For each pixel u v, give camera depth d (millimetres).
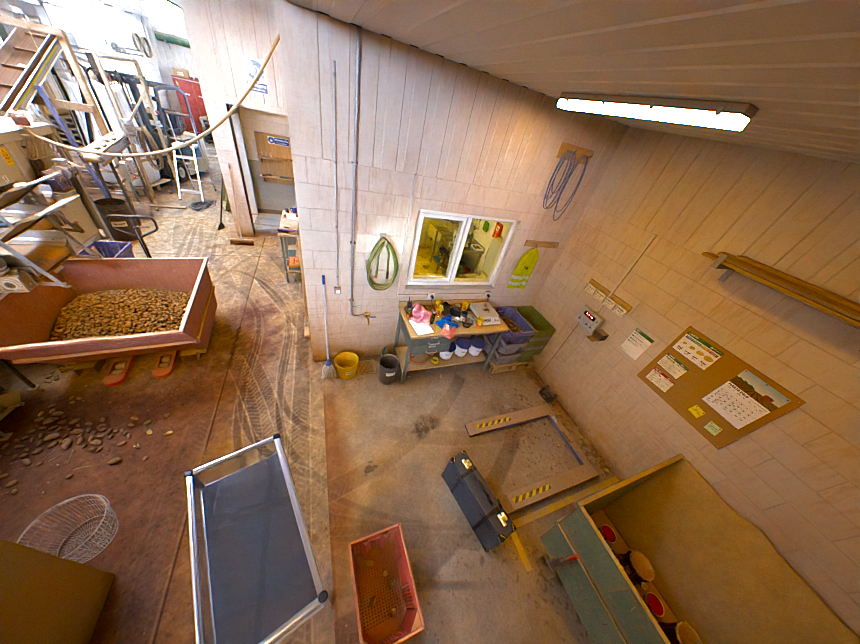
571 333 3583
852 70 688
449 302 3554
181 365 3031
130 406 2581
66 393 2543
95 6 7305
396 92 1964
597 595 1809
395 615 1889
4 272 2034
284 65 1690
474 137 2344
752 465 2083
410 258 3006
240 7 3684
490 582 2141
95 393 2601
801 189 1792
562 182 2848
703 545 2166
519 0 826
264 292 4328
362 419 2996
